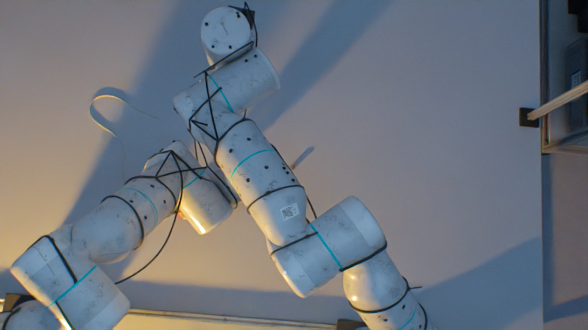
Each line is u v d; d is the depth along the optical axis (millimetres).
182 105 965
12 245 1402
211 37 963
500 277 1468
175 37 1546
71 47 1520
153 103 1503
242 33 968
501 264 1475
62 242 785
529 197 1518
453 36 1603
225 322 1379
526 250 1487
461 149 1534
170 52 1536
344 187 1490
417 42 1591
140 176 991
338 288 1434
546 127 2210
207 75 1017
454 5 1623
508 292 1461
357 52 1573
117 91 1503
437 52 1589
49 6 1540
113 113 1490
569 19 2250
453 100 1562
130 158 1468
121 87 1506
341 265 822
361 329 1381
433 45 1593
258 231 1450
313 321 1413
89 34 1531
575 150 2157
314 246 812
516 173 1530
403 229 1477
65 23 1533
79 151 1463
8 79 1490
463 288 1455
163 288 1405
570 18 2251
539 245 1492
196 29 1555
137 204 918
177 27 1552
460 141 1538
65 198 1435
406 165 1514
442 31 1603
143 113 1495
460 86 1572
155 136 1484
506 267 1474
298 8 1588
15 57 1504
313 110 1528
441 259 1467
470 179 1518
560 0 2265
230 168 899
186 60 1534
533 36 1619
